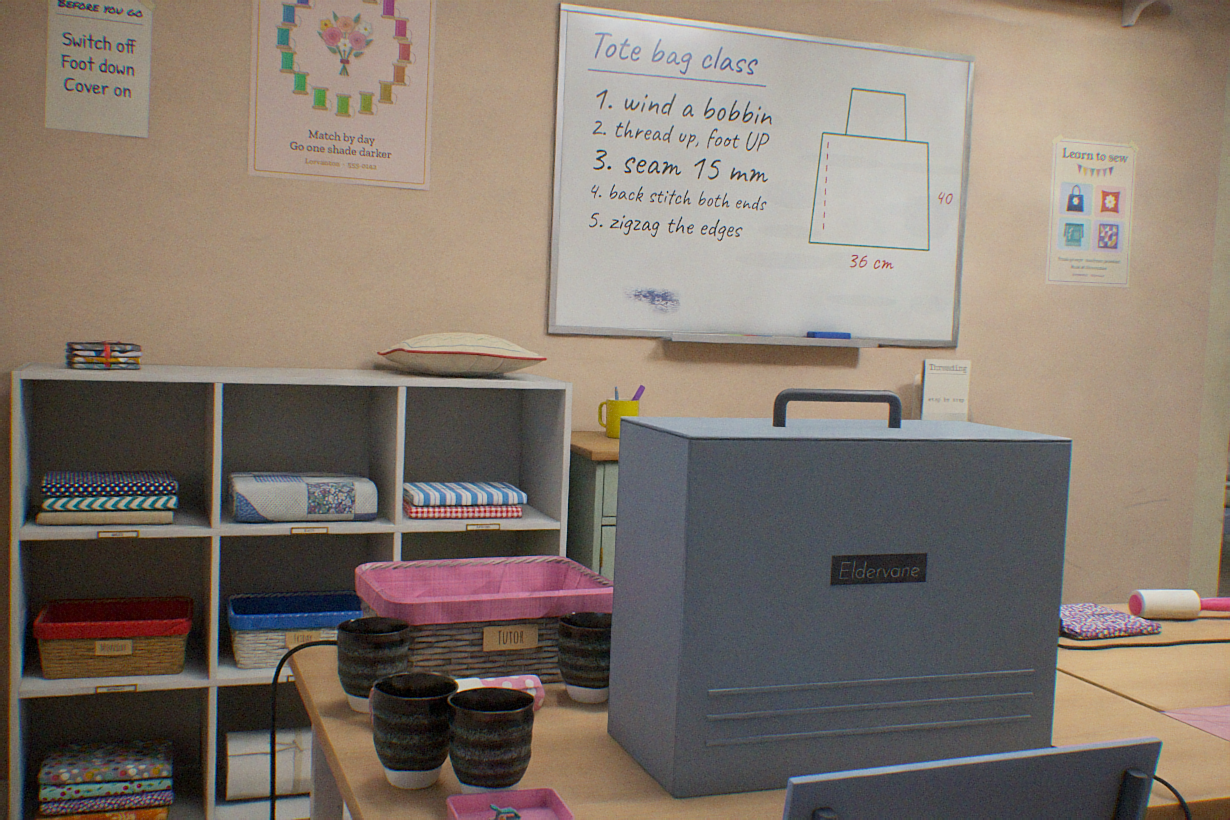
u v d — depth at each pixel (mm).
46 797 2645
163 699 2984
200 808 2806
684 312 3353
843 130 3468
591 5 3208
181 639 2699
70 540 2885
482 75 3128
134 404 2907
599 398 3305
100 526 2631
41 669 2703
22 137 2791
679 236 3330
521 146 3177
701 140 3328
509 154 3168
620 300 3288
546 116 3192
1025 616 1372
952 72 3570
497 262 3181
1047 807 1128
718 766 1266
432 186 3109
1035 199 3717
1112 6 3752
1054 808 1131
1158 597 2110
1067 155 3740
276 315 3008
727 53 3332
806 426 1384
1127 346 3877
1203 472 4022
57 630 2613
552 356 3251
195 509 2886
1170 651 1918
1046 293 3758
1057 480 1371
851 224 3501
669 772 1265
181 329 2938
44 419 2845
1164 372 3935
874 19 3486
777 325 3450
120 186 2868
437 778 1266
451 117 3111
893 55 3501
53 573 2878
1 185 2785
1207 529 4048
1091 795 1144
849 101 3467
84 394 2869
